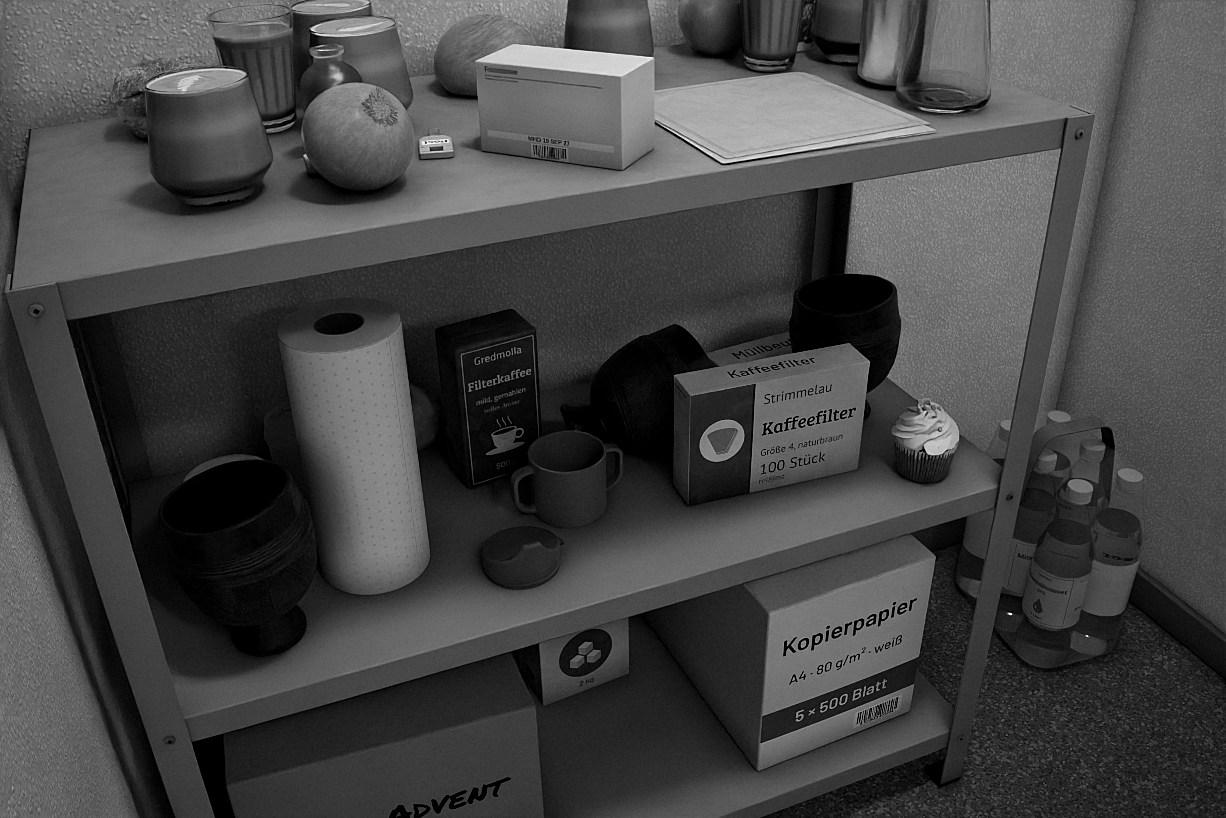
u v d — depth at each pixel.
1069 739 1.510
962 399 1.734
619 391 1.213
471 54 1.056
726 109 1.022
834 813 1.418
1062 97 1.530
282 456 1.168
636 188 0.871
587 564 1.110
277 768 1.087
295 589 0.962
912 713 1.426
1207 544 1.590
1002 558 1.266
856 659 1.324
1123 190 1.598
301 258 0.795
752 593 1.252
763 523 1.161
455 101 1.074
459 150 0.947
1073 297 1.724
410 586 1.086
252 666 0.995
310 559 0.974
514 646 1.048
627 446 1.242
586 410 1.238
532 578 1.073
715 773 1.352
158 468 1.278
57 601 0.842
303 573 0.964
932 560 1.300
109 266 0.755
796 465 1.208
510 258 1.326
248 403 1.284
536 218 0.851
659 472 1.244
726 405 1.139
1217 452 1.540
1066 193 1.042
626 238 1.373
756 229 1.439
